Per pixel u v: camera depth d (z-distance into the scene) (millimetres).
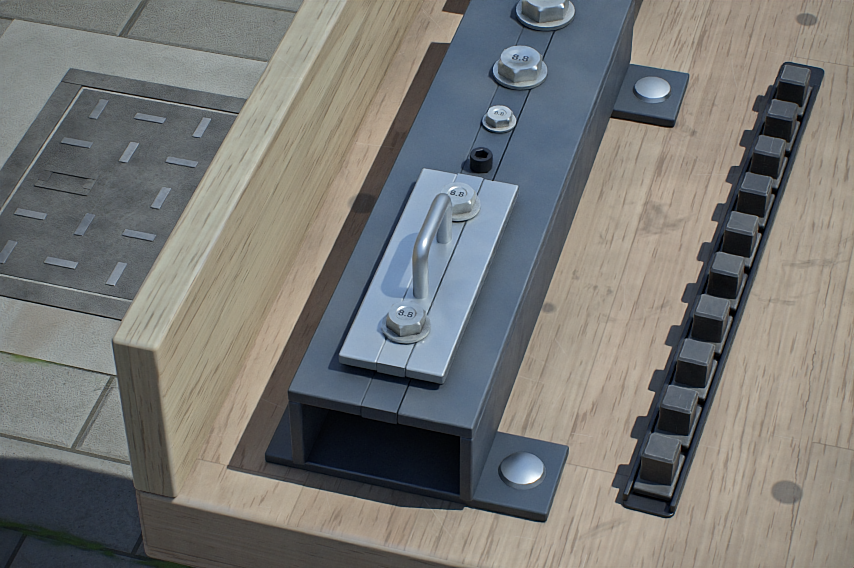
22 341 2005
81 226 2123
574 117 870
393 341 763
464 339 774
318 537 768
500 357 770
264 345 837
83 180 2178
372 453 787
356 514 772
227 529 780
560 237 856
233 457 793
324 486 782
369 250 811
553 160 849
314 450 788
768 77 962
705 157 920
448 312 773
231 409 811
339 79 886
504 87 885
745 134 932
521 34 912
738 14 998
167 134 2233
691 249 876
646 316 847
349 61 896
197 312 759
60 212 2142
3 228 2124
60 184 2172
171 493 775
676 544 760
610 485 781
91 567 1803
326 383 758
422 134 862
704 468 787
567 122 867
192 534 789
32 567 1803
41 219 2133
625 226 887
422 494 777
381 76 954
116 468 1886
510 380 802
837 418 805
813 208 895
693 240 881
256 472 787
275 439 793
